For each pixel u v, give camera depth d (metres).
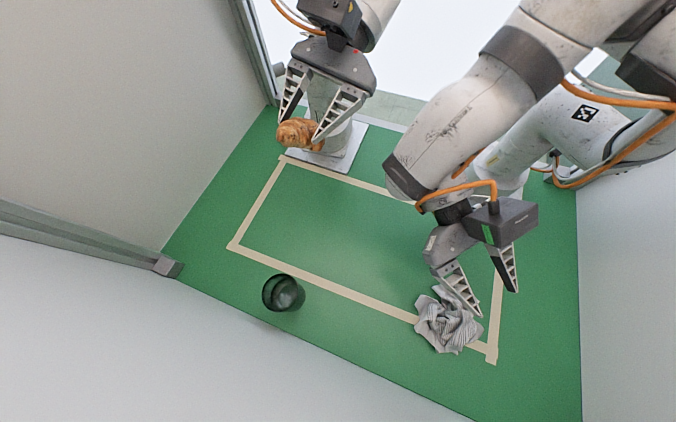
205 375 0.166
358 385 0.319
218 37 0.533
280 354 0.304
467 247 0.346
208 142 0.605
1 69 0.278
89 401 0.101
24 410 0.085
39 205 0.347
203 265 0.556
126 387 0.119
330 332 0.489
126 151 0.433
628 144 0.264
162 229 0.561
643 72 0.216
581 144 0.356
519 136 0.439
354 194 0.627
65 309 0.173
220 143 0.645
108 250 0.429
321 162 0.663
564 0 0.181
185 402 0.128
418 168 0.287
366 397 0.280
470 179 0.571
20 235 0.310
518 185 0.529
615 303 0.430
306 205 0.617
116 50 0.372
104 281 0.286
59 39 0.313
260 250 0.568
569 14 0.182
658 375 0.342
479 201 0.589
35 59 0.299
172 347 0.188
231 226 0.597
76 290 0.219
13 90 0.291
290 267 0.548
